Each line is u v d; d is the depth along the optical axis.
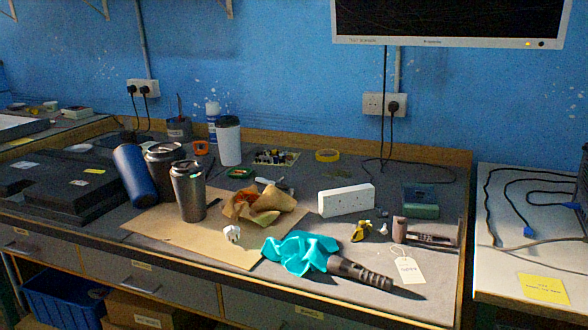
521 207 1.054
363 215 1.081
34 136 1.647
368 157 1.472
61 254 1.213
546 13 0.772
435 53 1.299
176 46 1.688
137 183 1.129
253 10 1.494
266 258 0.915
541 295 0.746
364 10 0.951
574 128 1.220
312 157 1.490
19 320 1.549
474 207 1.430
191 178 1.006
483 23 0.834
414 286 0.811
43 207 1.137
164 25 1.674
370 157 1.472
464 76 1.289
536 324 1.405
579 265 0.824
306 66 1.490
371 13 0.945
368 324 0.773
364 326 0.842
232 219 1.076
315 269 0.870
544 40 0.791
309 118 1.562
